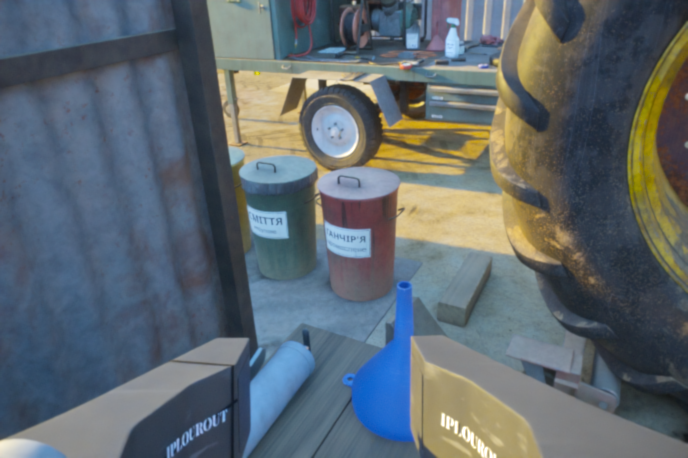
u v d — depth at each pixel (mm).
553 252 1546
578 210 1454
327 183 2236
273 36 3880
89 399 1048
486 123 3372
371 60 3758
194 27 1006
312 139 3801
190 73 1057
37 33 829
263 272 2594
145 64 1024
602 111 1332
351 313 2286
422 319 1951
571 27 1284
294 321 2253
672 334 1472
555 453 78
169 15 1057
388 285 2396
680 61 1300
